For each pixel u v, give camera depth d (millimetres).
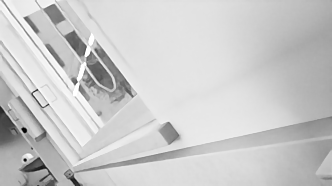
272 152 204
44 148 2124
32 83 1832
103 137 1002
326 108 179
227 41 210
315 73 171
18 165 7511
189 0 215
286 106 203
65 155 1814
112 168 707
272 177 221
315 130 176
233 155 246
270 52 187
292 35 168
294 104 197
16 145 7629
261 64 198
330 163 132
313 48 163
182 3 223
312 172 185
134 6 275
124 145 510
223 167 271
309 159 180
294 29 165
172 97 322
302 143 177
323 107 180
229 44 210
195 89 278
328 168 130
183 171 356
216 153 267
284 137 197
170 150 417
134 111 651
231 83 233
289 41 172
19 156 7580
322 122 179
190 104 301
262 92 213
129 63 355
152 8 256
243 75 218
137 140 435
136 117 637
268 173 222
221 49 219
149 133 384
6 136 7604
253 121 240
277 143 196
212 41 222
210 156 279
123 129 765
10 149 7550
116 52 365
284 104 203
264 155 213
